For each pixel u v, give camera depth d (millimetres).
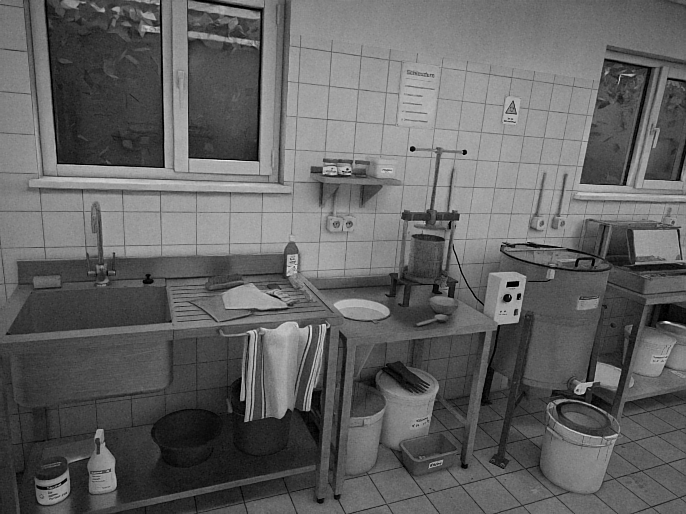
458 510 2174
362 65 2298
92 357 1650
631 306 3537
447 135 2574
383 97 2381
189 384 2392
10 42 1775
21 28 1776
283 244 2385
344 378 2017
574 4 2660
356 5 2214
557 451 2351
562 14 2648
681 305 3065
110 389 1702
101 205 2032
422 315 2262
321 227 2438
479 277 2917
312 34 2174
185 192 2146
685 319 3511
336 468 2134
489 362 2513
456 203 2711
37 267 1987
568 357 2390
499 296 2277
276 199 2312
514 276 2291
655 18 2905
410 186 2571
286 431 2210
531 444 2693
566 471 2333
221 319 1793
